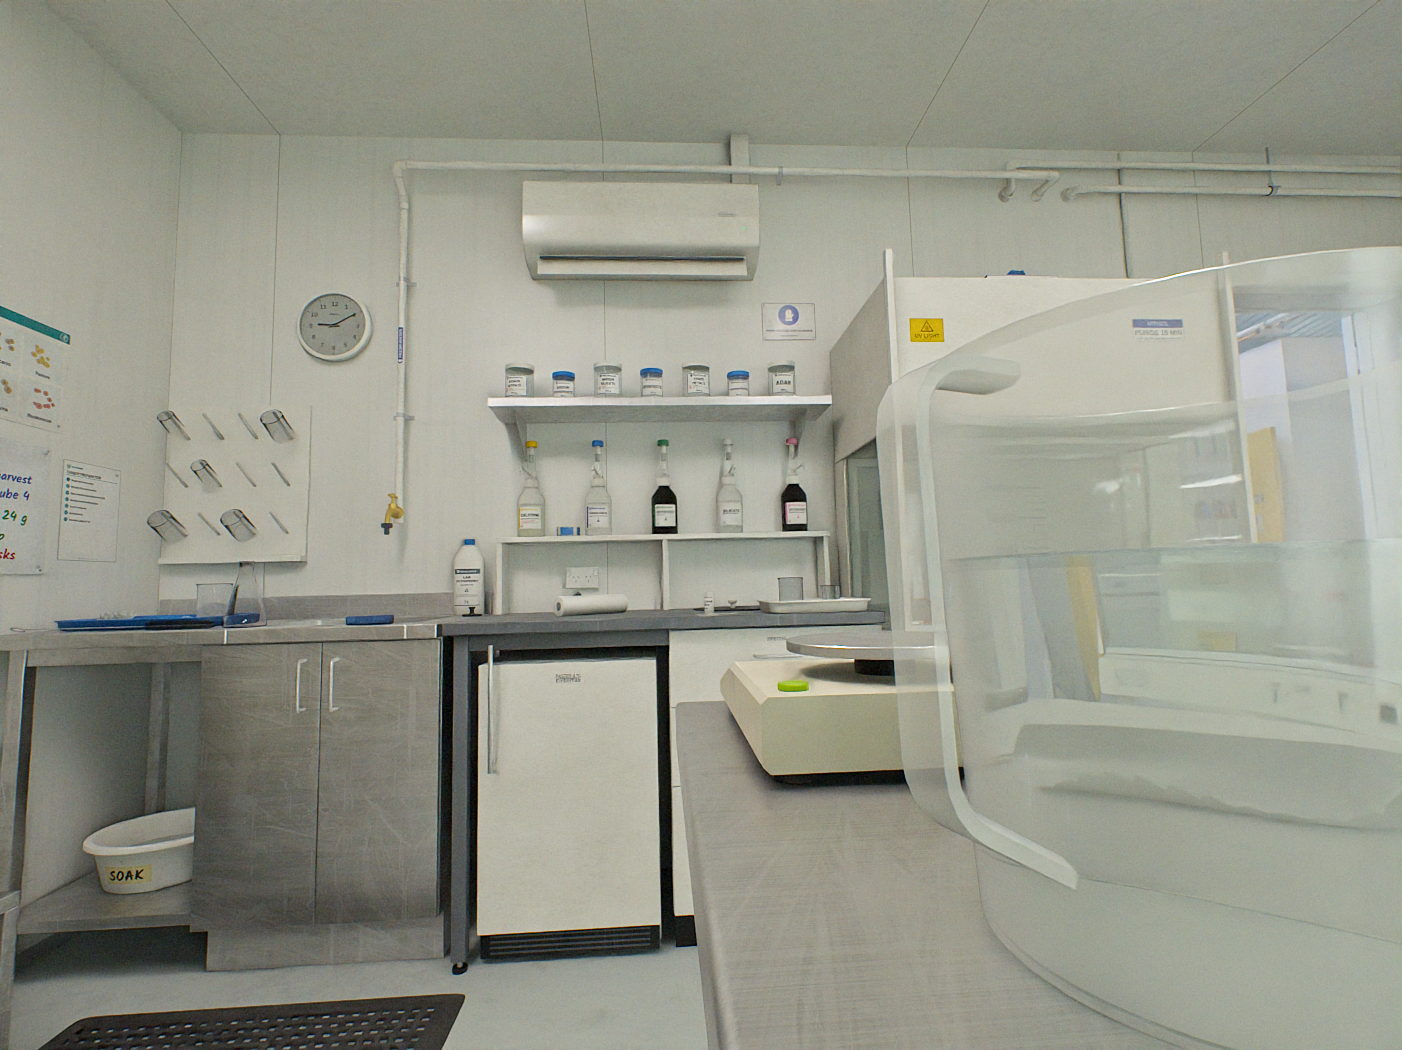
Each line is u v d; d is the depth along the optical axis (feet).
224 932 5.847
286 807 5.762
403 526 7.890
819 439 8.314
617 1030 4.910
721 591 8.058
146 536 7.478
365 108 7.823
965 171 8.238
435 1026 4.960
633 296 8.335
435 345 8.118
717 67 7.333
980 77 7.575
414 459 7.973
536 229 7.670
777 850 0.896
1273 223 9.001
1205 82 7.739
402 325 7.878
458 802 5.797
